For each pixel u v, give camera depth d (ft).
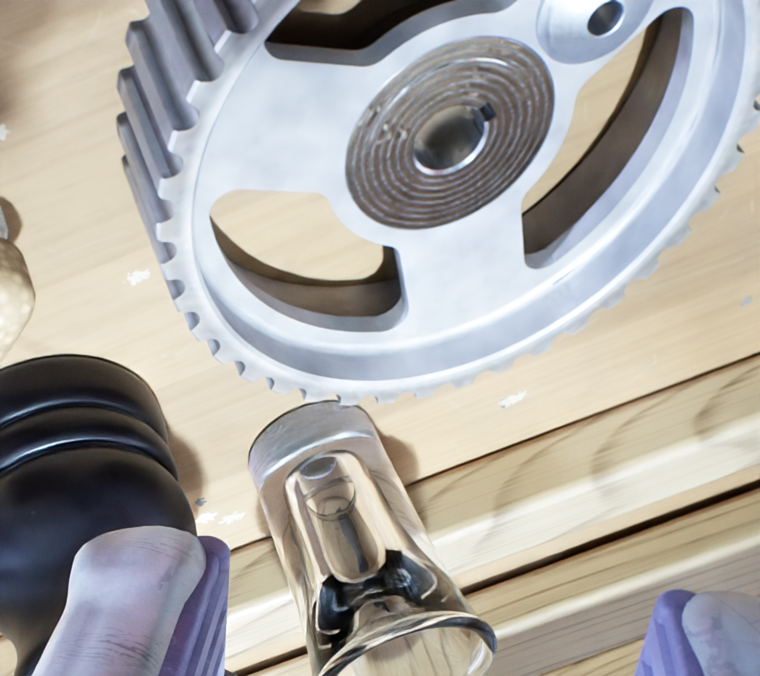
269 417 1.109
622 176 0.908
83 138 0.836
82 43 0.782
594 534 1.410
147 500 0.934
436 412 1.163
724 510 1.388
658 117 0.873
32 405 0.961
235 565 1.236
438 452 1.213
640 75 0.913
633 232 0.918
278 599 1.213
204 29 0.721
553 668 1.484
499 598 1.401
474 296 0.949
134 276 0.941
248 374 0.902
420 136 0.862
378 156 0.819
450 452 1.218
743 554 1.380
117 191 0.877
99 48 0.787
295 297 0.974
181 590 0.361
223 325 0.857
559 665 1.482
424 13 0.761
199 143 0.735
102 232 0.901
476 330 0.971
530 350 0.961
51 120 0.819
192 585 0.366
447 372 0.959
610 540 1.429
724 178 1.019
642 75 0.907
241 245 0.944
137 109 0.782
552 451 1.214
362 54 0.770
